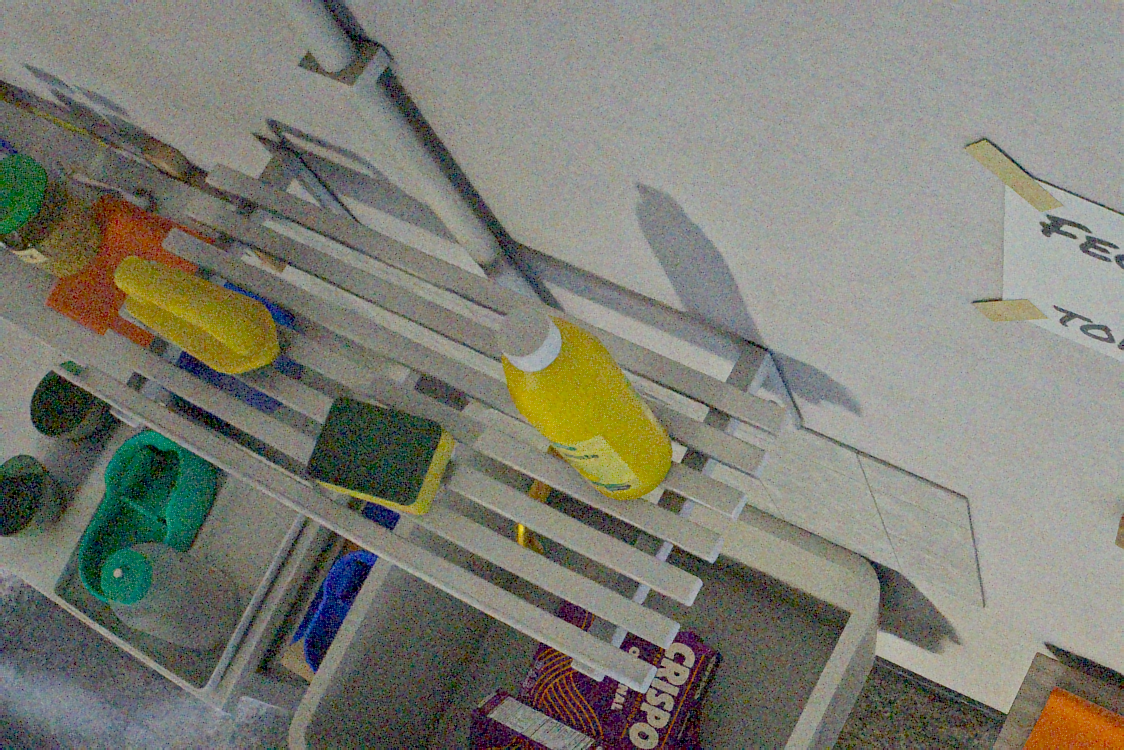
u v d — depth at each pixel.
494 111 0.757
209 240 1.174
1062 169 0.558
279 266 1.416
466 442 0.923
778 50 0.561
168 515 1.453
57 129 1.227
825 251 0.749
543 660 1.588
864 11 0.506
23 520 1.504
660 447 0.889
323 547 1.652
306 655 2.052
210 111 1.013
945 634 1.776
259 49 0.822
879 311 0.800
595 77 0.659
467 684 1.718
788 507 1.432
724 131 0.658
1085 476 0.921
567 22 0.613
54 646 2.324
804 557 1.529
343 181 1.035
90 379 0.935
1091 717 1.472
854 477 1.184
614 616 0.887
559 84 0.684
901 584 1.582
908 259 0.711
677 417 0.930
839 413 1.036
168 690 2.306
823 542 1.506
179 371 0.938
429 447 0.887
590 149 0.752
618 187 0.790
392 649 1.545
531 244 0.973
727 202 0.742
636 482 0.885
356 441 0.888
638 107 0.672
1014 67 0.501
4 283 1.171
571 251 0.947
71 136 1.224
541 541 1.778
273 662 1.622
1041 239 0.622
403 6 0.668
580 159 0.773
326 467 0.882
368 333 0.948
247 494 1.529
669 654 1.602
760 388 1.022
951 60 0.514
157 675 2.314
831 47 0.541
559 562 1.771
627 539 1.782
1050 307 0.688
